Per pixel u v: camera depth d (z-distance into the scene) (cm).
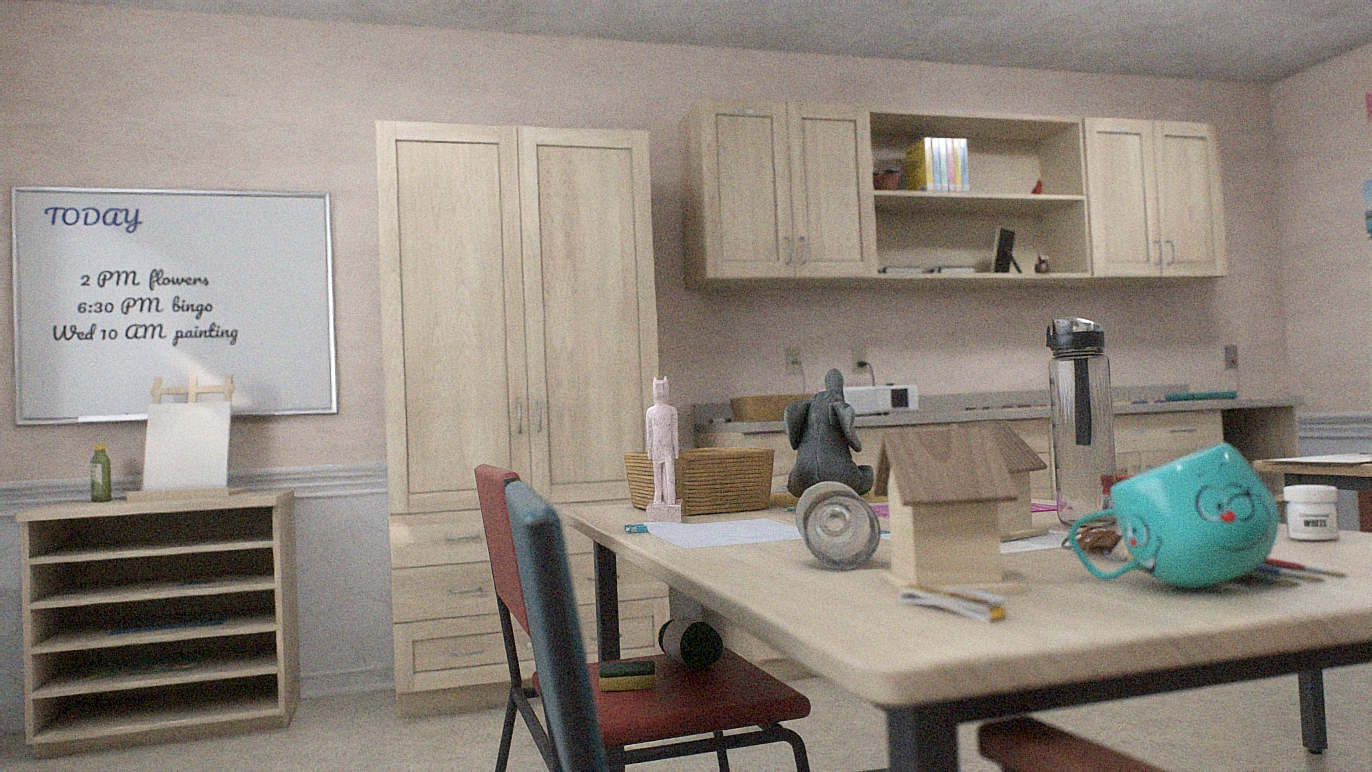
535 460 307.9
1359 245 421.0
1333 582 82.4
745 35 373.7
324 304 337.5
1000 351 413.9
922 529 85.3
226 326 328.5
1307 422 446.8
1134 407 355.3
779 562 108.6
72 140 319.2
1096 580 88.5
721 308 379.6
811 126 361.8
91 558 278.7
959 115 381.3
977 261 411.7
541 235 312.5
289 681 302.6
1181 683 75.3
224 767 262.9
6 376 310.8
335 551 335.6
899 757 69.4
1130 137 402.2
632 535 142.0
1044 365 419.7
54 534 294.1
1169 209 405.1
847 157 365.3
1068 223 405.7
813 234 359.9
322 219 338.7
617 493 314.8
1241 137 455.9
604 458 314.8
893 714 70.1
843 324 393.9
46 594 286.2
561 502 309.6
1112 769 59.7
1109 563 97.6
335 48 343.7
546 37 365.2
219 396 326.8
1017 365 415.9
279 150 336.9
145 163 325.0
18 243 312.2
